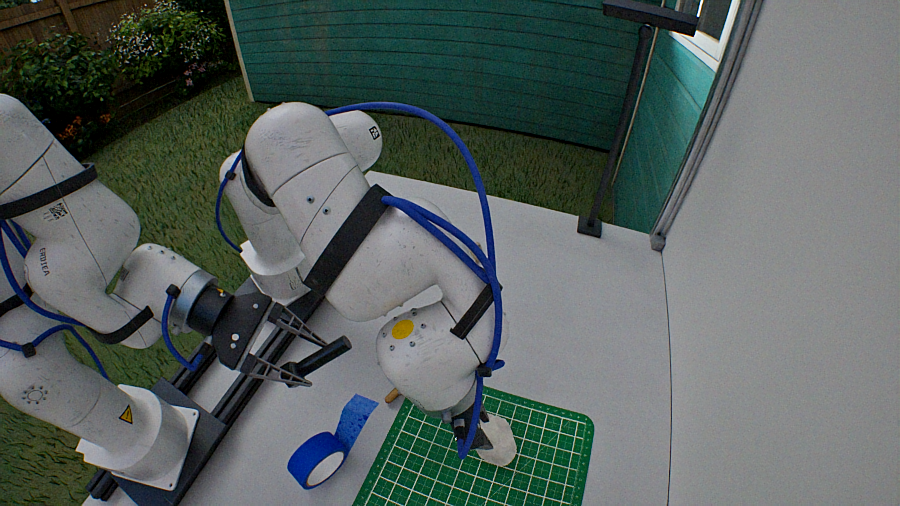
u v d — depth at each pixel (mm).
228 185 459
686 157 648
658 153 1262
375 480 424
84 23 2830
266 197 303
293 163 244
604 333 608
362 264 259
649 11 474
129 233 272
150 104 4008
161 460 348
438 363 277
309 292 633
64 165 204
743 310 375
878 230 186
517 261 747
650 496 392
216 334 340
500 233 814
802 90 306
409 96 2934
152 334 306
